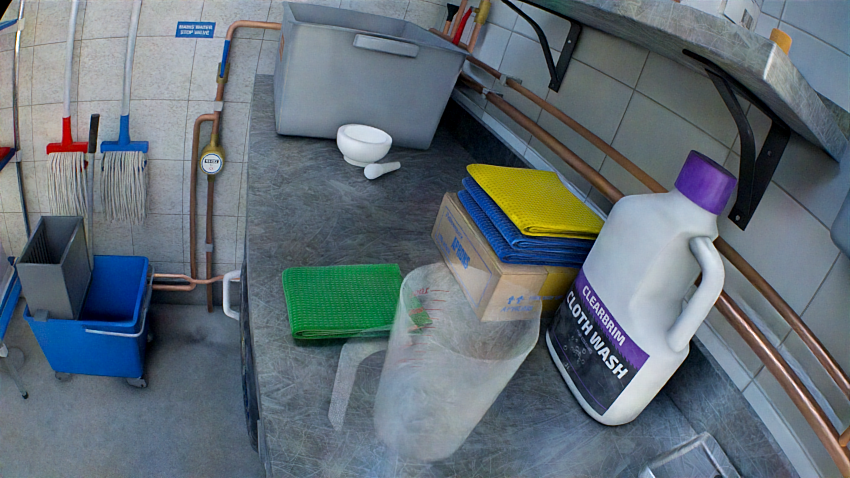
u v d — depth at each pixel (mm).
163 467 1015
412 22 1231
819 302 349
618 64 632
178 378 1285
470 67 1061
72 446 902
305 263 536
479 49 1022
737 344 453
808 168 360
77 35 828
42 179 1022
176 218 1340
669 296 427
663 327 409
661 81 558
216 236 1442
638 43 537
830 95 315
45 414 923
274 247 542
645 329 402
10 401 866
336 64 764
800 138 366
